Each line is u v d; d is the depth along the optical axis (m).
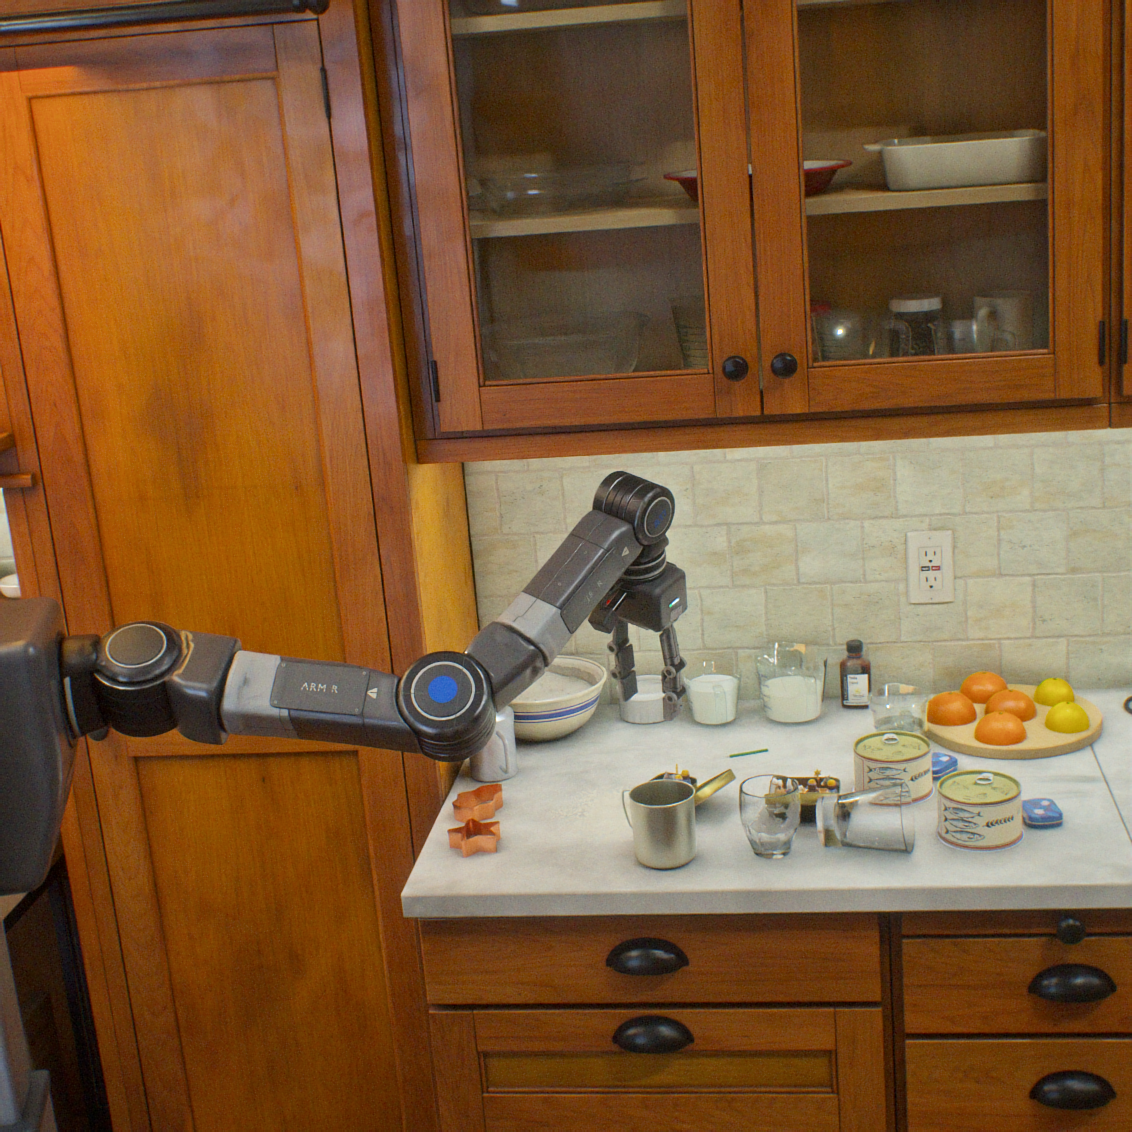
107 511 2.334
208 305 2.237
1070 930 2.028
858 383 2.208
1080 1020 2.094
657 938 2.131
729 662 2.671
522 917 2.149
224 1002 2.526
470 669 1.788
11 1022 1.720
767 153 2.143
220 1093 2.570
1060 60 2.071
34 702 1.710
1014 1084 2.129
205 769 2.424
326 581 2.323
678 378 2.235
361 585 2.310
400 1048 2.502
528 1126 2.231
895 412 2.233
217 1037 2.544
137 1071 2.568
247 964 2.503
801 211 2.161
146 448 2.302
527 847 2.232
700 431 2.271
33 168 2.207
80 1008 2.836
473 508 2.652
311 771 2.405
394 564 2.296
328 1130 2.565
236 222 2.202
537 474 2.625
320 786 2.409
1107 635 2.586
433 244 2.225
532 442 2.303
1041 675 2.616
